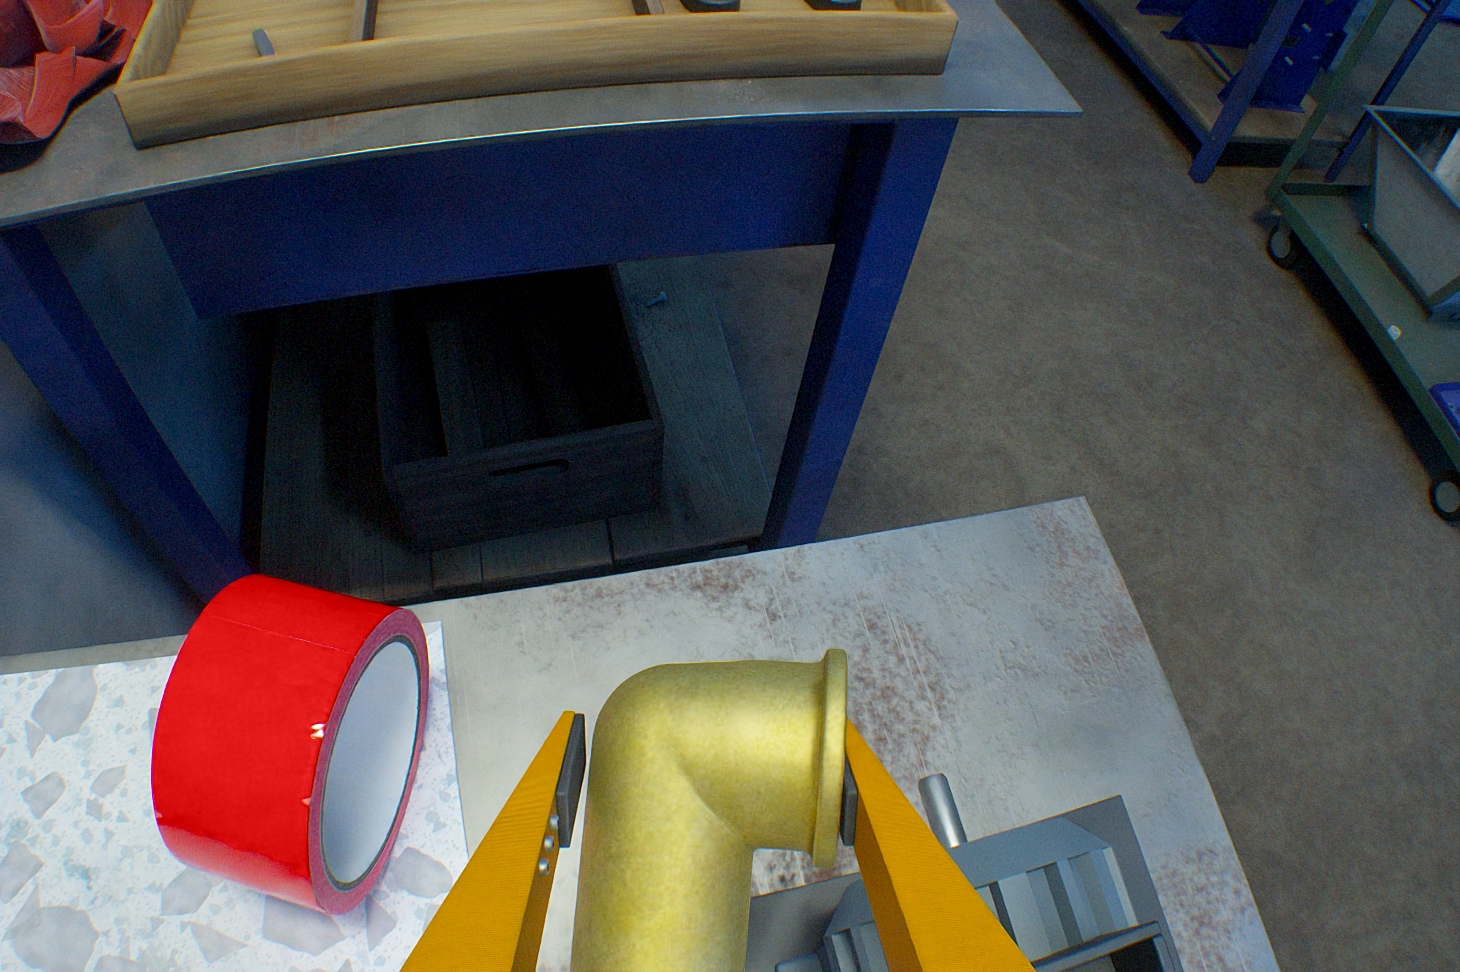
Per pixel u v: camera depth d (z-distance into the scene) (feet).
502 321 4.085
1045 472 4.795
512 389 3.877
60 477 2.189
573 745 0.559
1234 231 6.255
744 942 0.540
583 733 0.596
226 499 3.651
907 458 4.751
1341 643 4.367
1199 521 4.722
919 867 0.431
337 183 1.819
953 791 1.250
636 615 1.357
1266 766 3.945
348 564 3.381
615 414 3.858
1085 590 1.457
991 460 4.801
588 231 2.122
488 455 3.070
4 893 0.982
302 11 1.598
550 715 1.256
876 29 1.568
